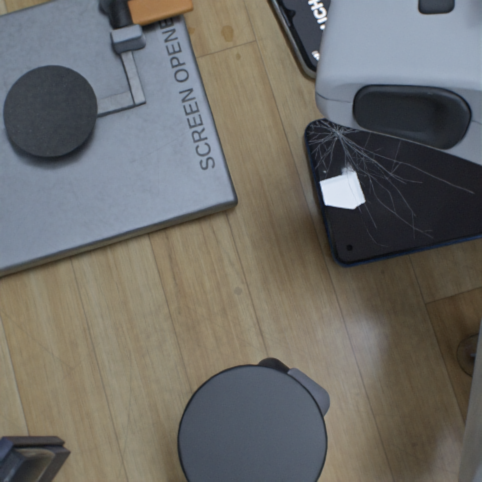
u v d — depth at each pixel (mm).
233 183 459
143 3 448
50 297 451
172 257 453
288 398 286
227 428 285
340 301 446
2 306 451
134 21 446
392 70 231
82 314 449
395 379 439
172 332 446
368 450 433
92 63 454
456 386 437
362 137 451
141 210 439
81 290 451
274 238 453
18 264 437
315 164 449
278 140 463
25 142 430
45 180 444
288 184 458
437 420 434
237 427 285
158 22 458
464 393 436
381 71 232
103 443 437
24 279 453
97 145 446
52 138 432
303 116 465
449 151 247
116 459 435
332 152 450
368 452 433
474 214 443
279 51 472
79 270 453
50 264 454
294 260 451
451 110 231
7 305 451
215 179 441
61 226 439
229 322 446
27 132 432
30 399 442
